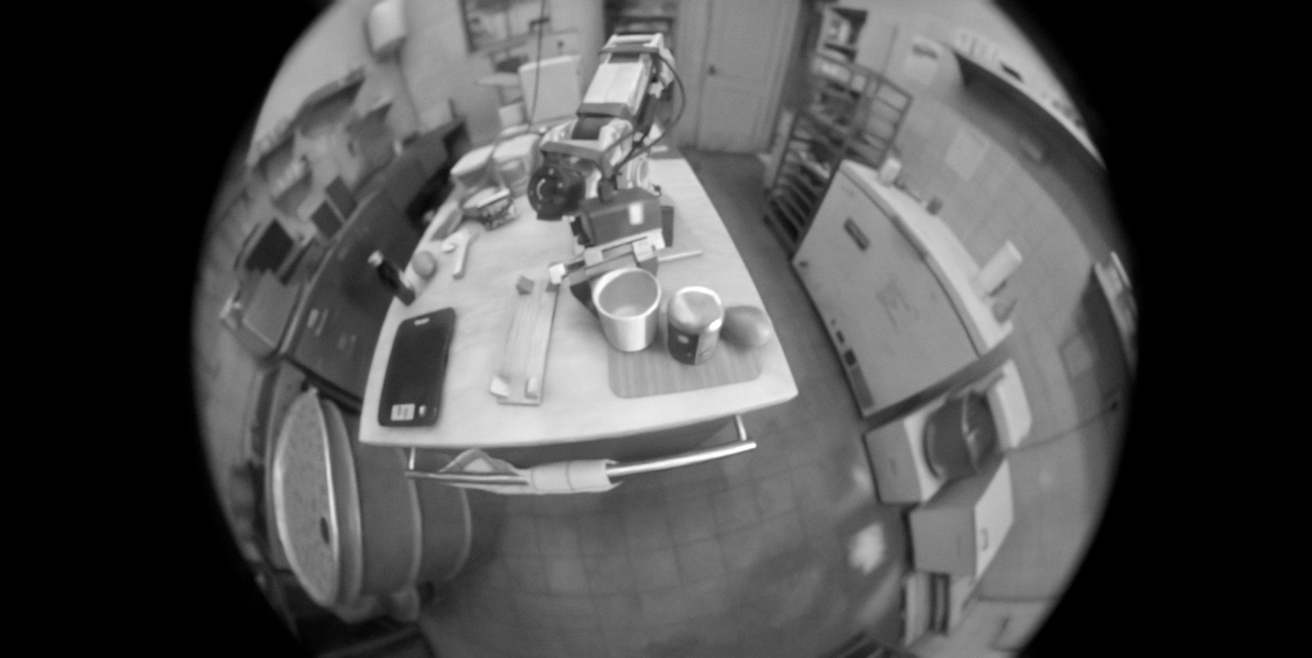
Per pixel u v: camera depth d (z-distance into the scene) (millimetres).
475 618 593
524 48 1254
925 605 494
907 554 760
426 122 1364
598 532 926
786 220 1993
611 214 202
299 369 414
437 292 419
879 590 684
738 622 710
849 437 1141
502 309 401
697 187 597
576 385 345
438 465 681
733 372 360
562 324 390
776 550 888
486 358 357
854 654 477
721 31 1329
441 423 300
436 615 526
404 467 493
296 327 370
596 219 199
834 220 1150
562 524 929
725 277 447
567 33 1247
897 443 863
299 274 417
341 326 677
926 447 756
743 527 951
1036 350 381
